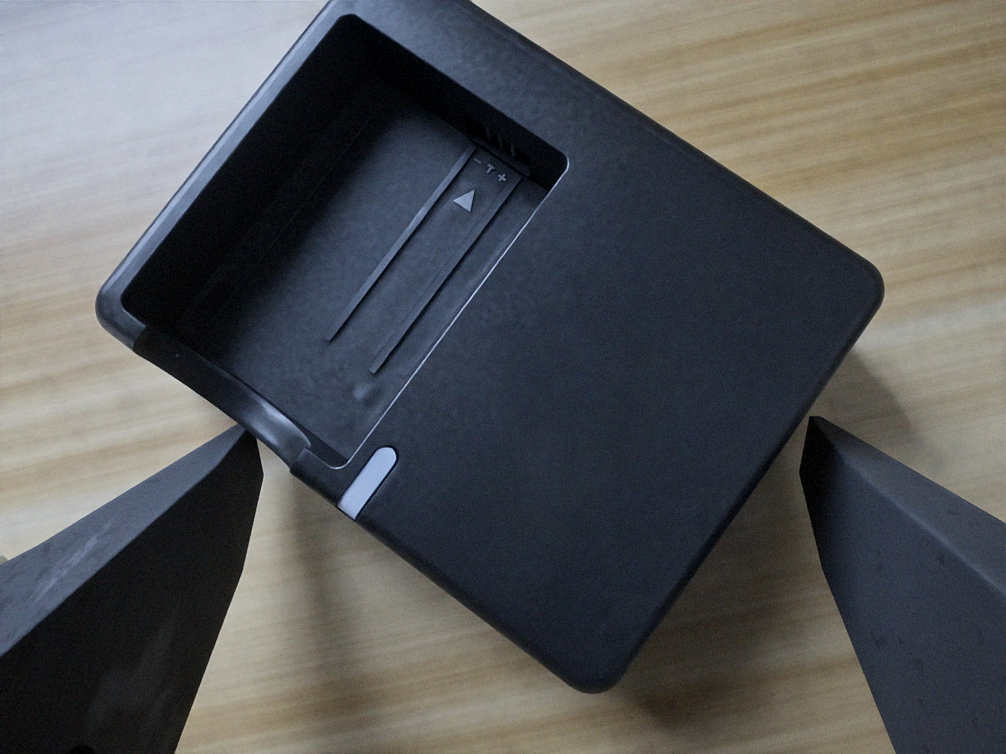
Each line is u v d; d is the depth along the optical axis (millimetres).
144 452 136
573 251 110
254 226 130
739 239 109
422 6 116
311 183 130
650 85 141
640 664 128
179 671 105
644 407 107
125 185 143
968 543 89
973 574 85
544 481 106
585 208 111
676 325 108
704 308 108
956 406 131
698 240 110
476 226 128
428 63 115
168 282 120
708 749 126
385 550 132
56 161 144
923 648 95
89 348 139
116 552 91
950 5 140
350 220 129
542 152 116
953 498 99
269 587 132
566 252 110
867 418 131
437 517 106
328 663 130
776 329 107
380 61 126
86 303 141
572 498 106
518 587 105
